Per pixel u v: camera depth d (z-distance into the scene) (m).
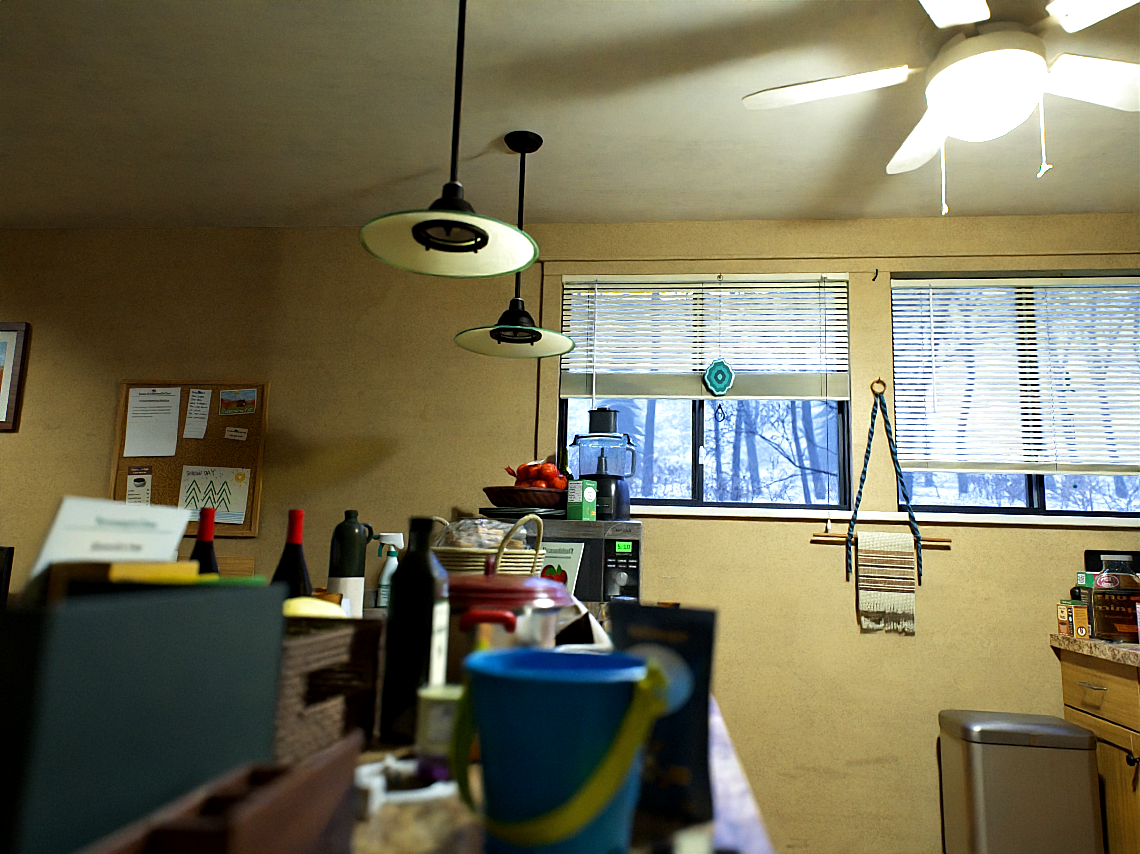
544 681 0.577
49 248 3.395
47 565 0.848
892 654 2.808
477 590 1.150
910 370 2.940
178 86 2.308
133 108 2.435
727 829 0.697
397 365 3.159
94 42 2.121
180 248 3.334
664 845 0.516
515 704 0.590
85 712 0.448
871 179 2.742
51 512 3.213
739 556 2.911
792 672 2.832
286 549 1.520
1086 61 1.812
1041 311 2.930
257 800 0.428
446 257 1.791
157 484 3.176
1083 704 2.596
